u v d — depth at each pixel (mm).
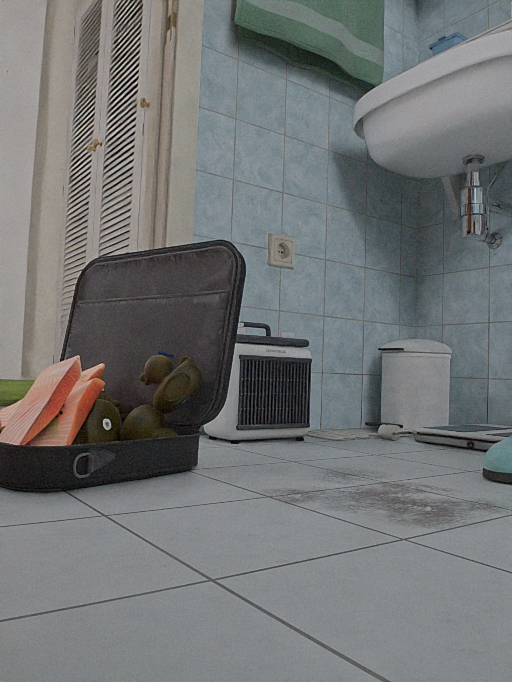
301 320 1484
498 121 1159
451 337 1635
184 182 1280
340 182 1576
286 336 1276
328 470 878
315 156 1525
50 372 803
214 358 885
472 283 1589
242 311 1378
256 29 1325
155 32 1357
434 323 1685
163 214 1262
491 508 646
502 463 798
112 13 2341
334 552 469
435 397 1449
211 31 1343
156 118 1298
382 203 1673
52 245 2697
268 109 1437
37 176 2662
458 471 904
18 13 2560
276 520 567
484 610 355
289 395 1222
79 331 1111
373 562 446
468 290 1598
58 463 645
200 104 1322
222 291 913
